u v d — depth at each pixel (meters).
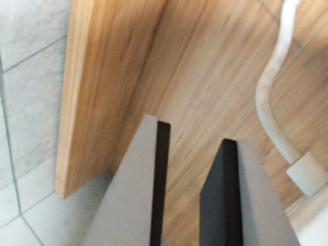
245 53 0.299
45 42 0.315
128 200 0.056
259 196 0.064
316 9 0.239
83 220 0.622
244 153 0.072
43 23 0.295
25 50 0.306
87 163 0.534
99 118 0.438
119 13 0.299
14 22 0.274
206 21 0.312
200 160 0.418
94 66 0.339
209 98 0.357
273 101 0.303
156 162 0.068
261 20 0.273
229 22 0.295
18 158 0.450
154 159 0.065
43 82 0.360
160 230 0.059
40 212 0.616
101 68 0.350
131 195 0.057
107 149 0.542
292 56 0.269
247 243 0.060
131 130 0.497
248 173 0.068
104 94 0.397
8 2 0.255
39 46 0.314
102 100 0.405
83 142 0.464
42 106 0.393
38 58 0.326
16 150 0.431
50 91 0.380
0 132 0.379
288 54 0.271
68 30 0.309
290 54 0.270
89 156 0.517
